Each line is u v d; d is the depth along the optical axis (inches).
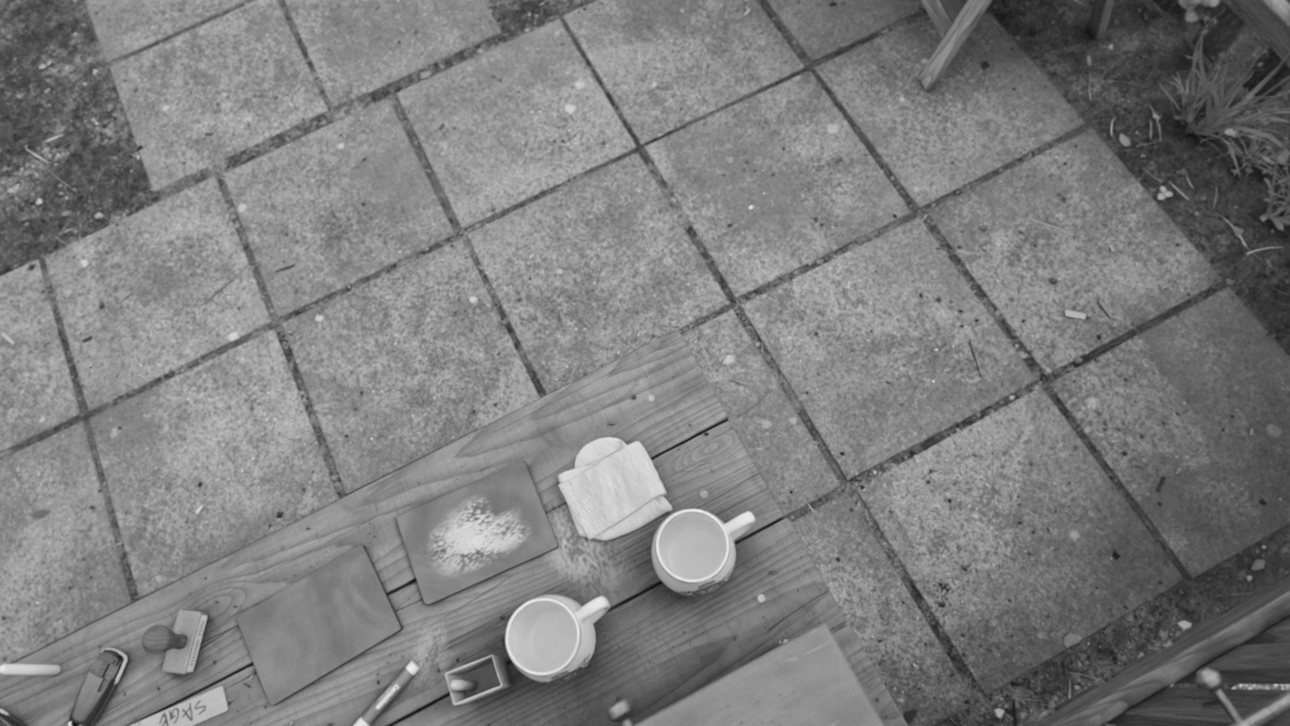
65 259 80.60
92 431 74.37
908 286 72.90
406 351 74.49
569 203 78.30
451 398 72.68
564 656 34.48
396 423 72.27
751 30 83.26
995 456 67.40
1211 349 68.96
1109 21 80.66
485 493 37.11
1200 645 49.62
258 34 88.06
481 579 35.86
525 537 36.32
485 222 78.49
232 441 72.97
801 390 70.48
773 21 83.64
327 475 71.27
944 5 74.51
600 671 34.47
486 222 78.48
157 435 73.70
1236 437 66.42
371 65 85.55
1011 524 65.52
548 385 72.38
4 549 71.22
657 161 79.03
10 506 72.50
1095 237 73.07
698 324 73.34
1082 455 66.86
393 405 72.85
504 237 77.63
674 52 83.09
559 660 34.44
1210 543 63.92
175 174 82.96
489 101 82.83
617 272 75.49
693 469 36.99
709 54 82.68
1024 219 74.17
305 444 72.36
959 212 74.88
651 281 74.92
